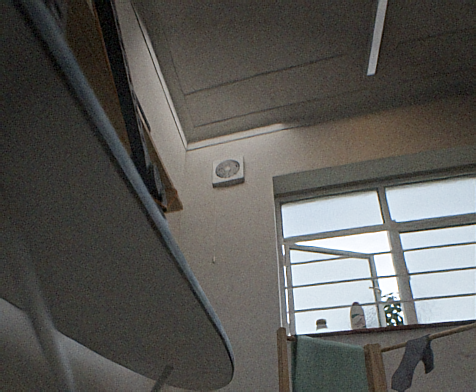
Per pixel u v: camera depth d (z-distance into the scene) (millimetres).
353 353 1019
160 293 507
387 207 1504
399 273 1393
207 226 1536
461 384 1083
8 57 201
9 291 487
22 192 309
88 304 534
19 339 599
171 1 1172
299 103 1549
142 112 869
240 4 1185
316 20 1233
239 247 1457
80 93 228
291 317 1460
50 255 407
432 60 1359
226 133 1679
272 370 1251
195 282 496
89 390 807
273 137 1622
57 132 253
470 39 1277
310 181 1564
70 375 386
